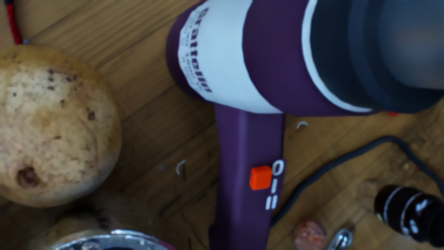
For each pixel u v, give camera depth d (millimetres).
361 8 122
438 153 434
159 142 327
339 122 383
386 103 130
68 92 216
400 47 116
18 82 211
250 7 182
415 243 438
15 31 277
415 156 422
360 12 122
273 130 258
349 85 135
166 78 323
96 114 226
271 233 372
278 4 161
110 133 237
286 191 372
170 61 305
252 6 180
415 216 319
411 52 113
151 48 317
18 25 282
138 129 320
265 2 171
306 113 180
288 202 364
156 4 314
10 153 212
